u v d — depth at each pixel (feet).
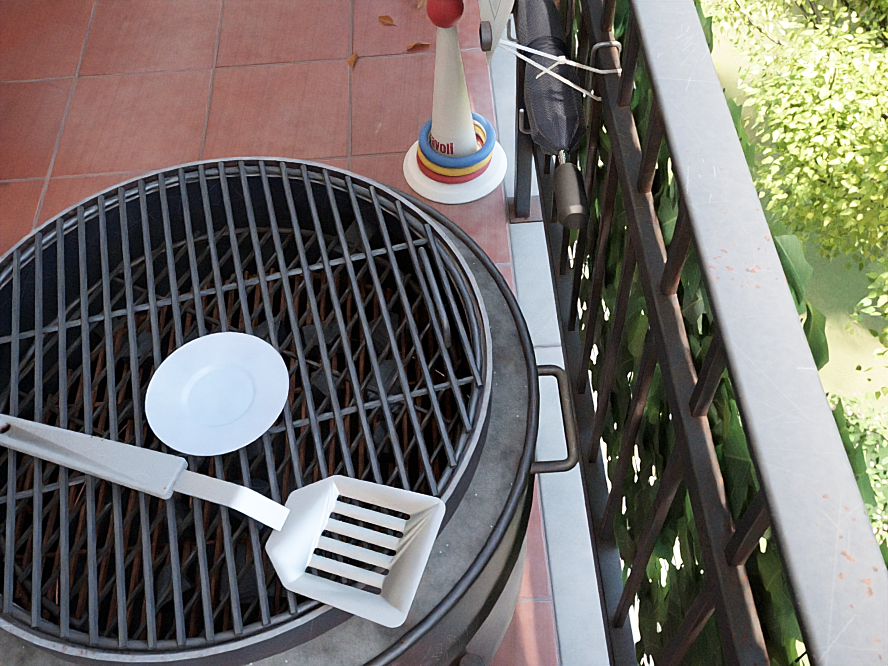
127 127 6.606
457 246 2.955
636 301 3.037
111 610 2.801
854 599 1.291
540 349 5.297
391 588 2.099
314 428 2.393
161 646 2.108
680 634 2.449
